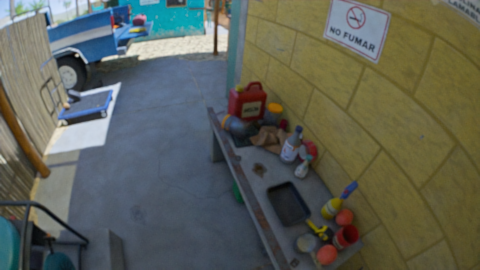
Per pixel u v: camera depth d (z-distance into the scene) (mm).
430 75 286
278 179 869
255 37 1288
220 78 2881
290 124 1093
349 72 615
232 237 1100
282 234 653
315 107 857
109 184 1321
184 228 1129
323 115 812
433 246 233
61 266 452
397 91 424
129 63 3389
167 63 3348
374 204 548
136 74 2953
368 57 507
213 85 2683
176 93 2464
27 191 1017
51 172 1289
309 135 937
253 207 750
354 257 618
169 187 1372
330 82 730
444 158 262
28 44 1099
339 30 597
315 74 811
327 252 516
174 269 901
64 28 1713
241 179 862
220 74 3003
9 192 747
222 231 1131
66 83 2298
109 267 679
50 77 1658
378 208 526
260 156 982
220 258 984
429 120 317
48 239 475
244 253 1014
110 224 1064
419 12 247
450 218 198
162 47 4260
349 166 687
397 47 379
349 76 620
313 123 892
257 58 1331
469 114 162
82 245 718
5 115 730
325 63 731
